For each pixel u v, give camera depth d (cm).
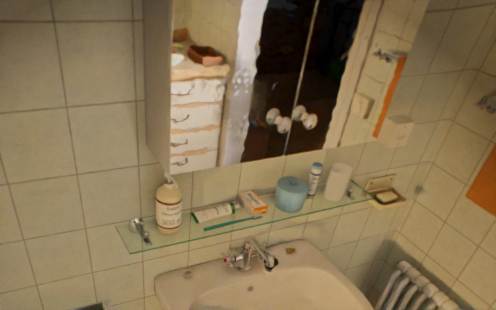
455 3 115.9
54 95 87.2
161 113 88.9
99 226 112.5
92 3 79.7
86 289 125.1
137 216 115.7
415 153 150.0
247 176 123.4
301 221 147.4
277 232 145.6
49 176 97.9
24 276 112.9
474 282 152.8
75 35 81.8
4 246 104.6
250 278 136.0
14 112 86.0
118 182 106.4
